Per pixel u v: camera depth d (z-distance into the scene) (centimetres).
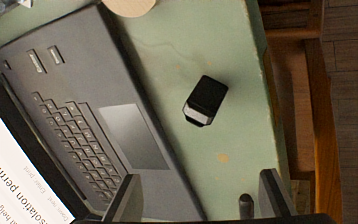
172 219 46.9
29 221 47.7
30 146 46.9
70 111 40.6
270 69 30.4
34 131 46.9
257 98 29.8
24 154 46.3
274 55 59.6
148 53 31.8
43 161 48.7
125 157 41.7
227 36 27.2
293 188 88.3
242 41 26.9
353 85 100.1
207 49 28.8
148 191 44.6
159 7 28.0
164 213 46.7
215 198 41.9
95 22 30.0
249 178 36.9
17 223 46.2
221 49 28.2
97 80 34.9
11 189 45.2
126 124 37.4
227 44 27.7
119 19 30.6
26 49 36.8
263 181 15.5
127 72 32.5
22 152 46.0
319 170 29.9
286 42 56.9
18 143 45.4
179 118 35.6
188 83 32.1
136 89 33.5
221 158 36.7
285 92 63.5
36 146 47.6
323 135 33.7
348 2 84.6
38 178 48.3
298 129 67.5
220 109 32.5
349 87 101.2
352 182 125.0
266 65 29.0
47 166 49.3
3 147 43.8
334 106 108.3
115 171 44.6
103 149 42.7
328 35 94.0
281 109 66.4
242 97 30.5
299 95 62.5
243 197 38.1
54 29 32.8
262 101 29.8
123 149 40.7
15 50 37.8
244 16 25.4
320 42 52.2
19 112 45.2
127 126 37.6
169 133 37.7
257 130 32.1
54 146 48.1
